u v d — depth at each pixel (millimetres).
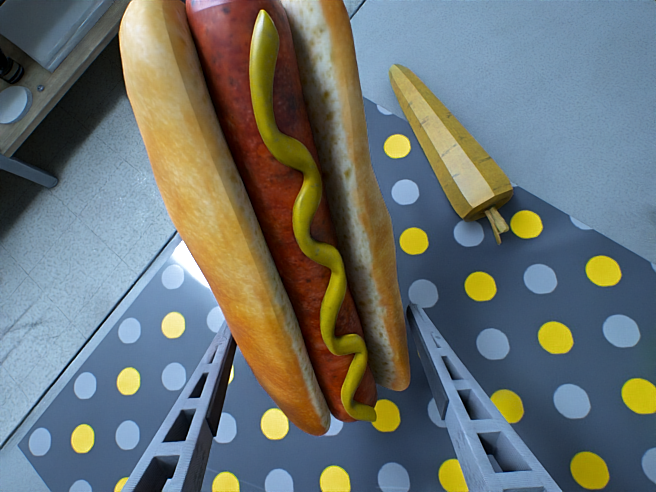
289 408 120
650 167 192
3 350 1289
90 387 222
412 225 207
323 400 123
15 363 1269
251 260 84
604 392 173
